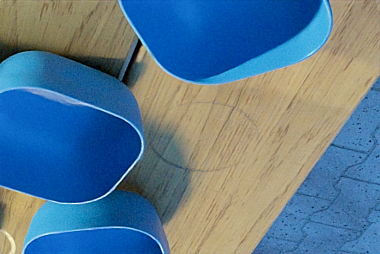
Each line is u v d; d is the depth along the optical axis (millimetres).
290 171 656
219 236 720
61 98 578
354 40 554
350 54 564
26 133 598
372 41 556
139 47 557
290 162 648
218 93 587
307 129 620
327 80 582
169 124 610
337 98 596
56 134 603
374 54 565
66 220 630
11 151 595
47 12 527
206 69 518
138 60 561
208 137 622
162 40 507
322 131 622
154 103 593
